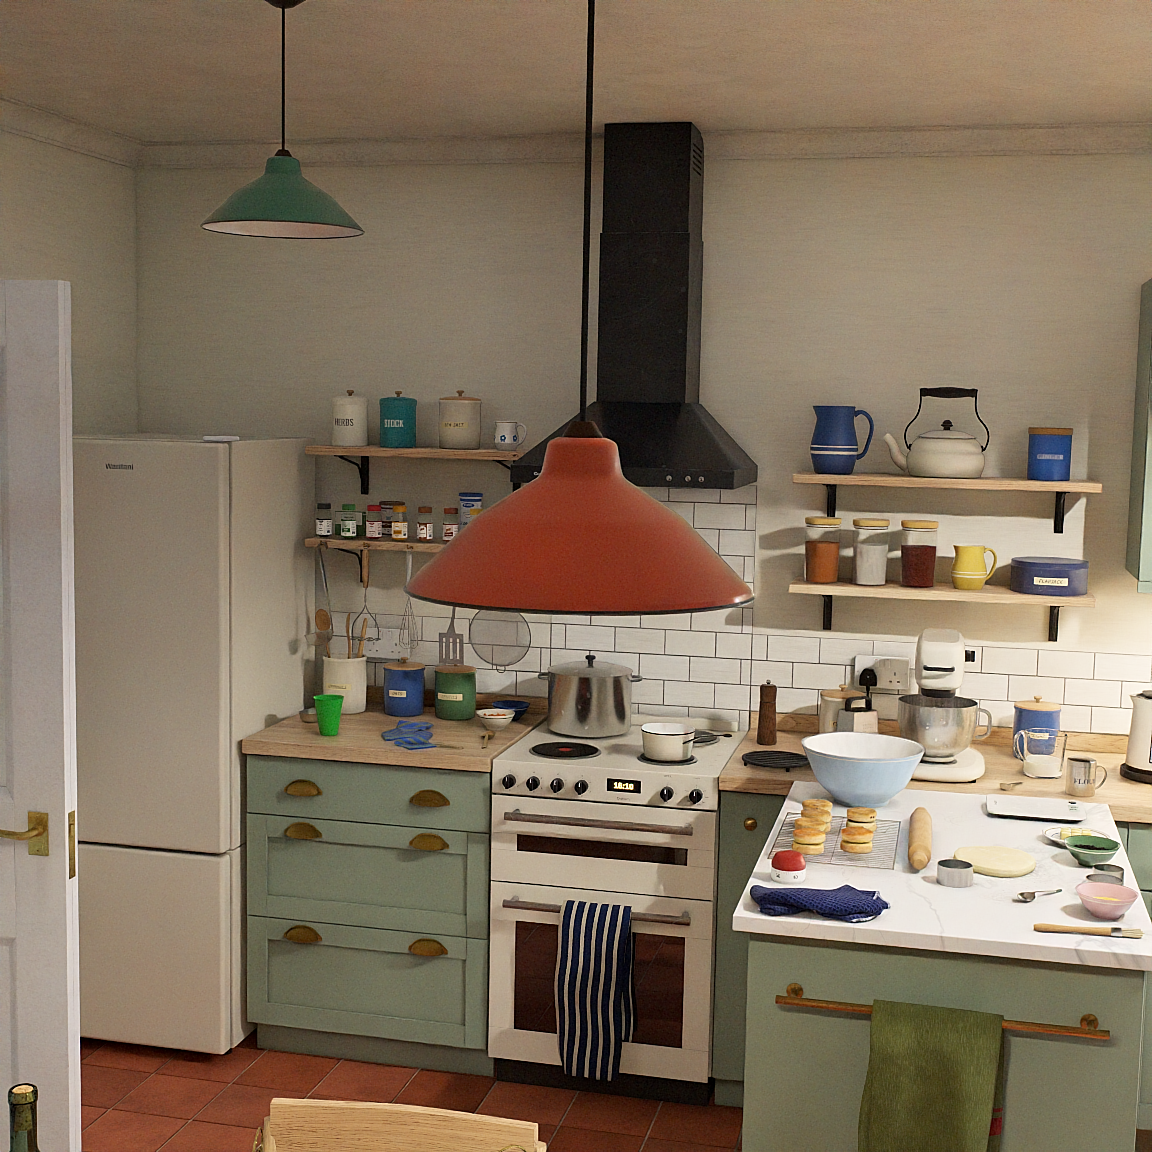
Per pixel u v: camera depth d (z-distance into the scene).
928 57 3.441
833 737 3.896
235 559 4.287
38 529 3.000
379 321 4.773
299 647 4.733
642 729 4.196
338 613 4.883
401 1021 4.320
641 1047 4.151
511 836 4.180
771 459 4.535
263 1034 4.501
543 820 4.090
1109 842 3.312
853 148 4.385
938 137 4.315
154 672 4.287
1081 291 4.294
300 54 3.539
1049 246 4.302
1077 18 3.075
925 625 4.478
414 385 4.766
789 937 2.973
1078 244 4.284
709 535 4.587
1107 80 3.641
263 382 4.880
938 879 3.137
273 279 4.840
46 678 3.027
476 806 4.208
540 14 3.130
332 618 4.890
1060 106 3.961
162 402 4.967
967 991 2.904
